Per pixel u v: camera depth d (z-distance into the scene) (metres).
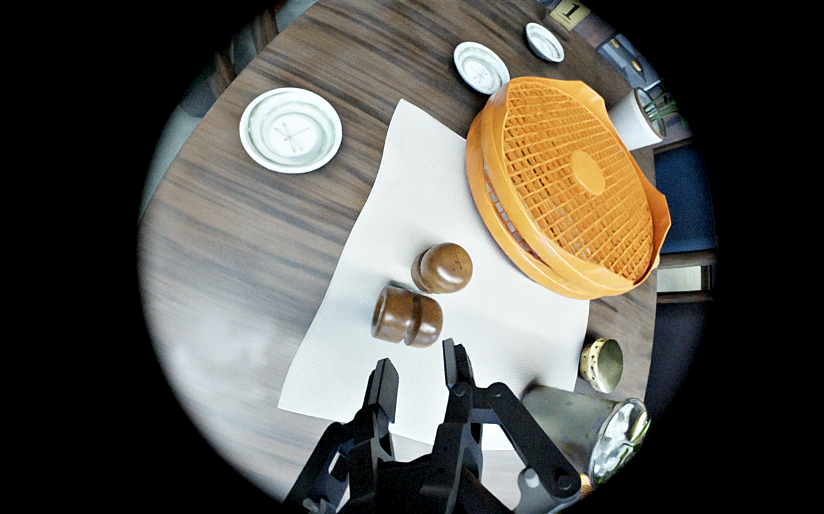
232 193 0.223
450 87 0.348
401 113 0.308
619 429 0.185
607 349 0.326
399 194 0.288
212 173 0.219
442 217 0.304
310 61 0.276
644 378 0.409
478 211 0.325
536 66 0.443
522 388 0.303
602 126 0.392
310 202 0.250
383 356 0.250
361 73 0.298
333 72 0.284
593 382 0.316
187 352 0.186
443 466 0.090
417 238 0.287
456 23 0.384
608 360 0.322
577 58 0.521
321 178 0.258
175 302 0.190
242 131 0.214
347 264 0.252
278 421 0.204
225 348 0.200
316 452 0.120
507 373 0.299
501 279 0.320
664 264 0.540
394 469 0.101
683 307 0.462
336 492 0.112
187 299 0.194
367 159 0.281
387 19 0.331
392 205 0.282
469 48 0.357
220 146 0.225
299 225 0.242
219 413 0.187
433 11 0.370
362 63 0.302
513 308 0.318
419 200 0.296
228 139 0.229
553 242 0.244
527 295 0.332
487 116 0.282
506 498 0.269
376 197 0.276
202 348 0.192
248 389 0.201
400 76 0.319
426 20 0.359
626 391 0.383
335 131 0.253
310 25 0.284
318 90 0.273
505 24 0.438
